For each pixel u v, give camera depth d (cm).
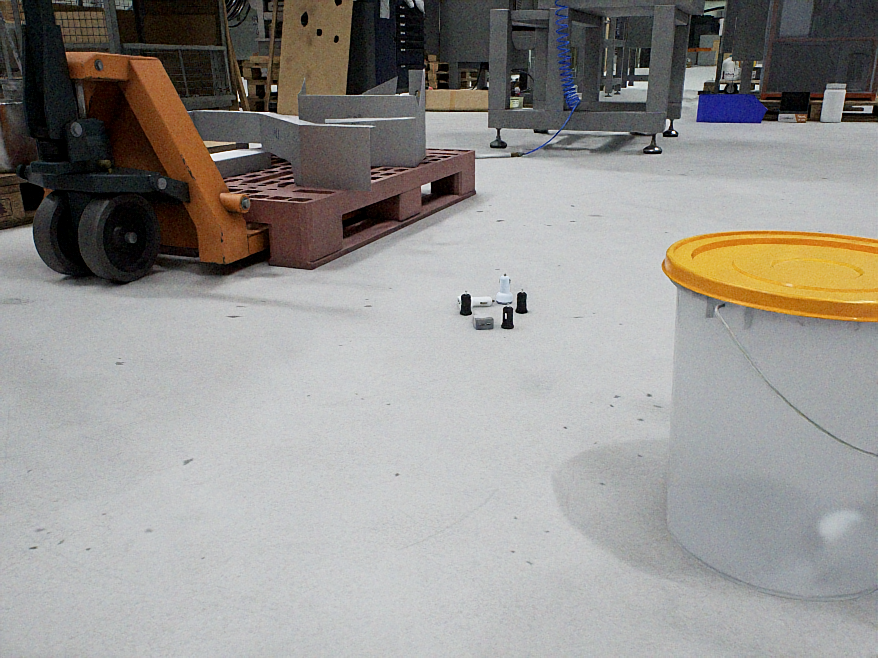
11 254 200.3
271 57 689.5
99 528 83.9
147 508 87.6
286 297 164.7
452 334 142.6
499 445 101.7
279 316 152.6
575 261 194.1
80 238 165.8
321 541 81.5
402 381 121.8
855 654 66.4
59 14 532.1
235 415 110.3
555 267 188.5
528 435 104.4
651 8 413.6
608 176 333.8
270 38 687.5
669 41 390.5
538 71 514.2
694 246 80.1
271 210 184.5
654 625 69.6
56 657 66.1
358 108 237.5
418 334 142.6
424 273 183.2
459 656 65.9
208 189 175.3
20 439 103.5
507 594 73.5
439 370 126.2
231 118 244.4
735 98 598.3
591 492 90.7
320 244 188.4
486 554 79.4
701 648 66.9
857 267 73.7
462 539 81.8
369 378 123.0
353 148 195.0
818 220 242.4
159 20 643.6
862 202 272.0
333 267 188.5
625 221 241.6
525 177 331.3
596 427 106.7
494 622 69.9
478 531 83.2
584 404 113.8
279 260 188.3
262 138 240.6
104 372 125.4
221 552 79.8
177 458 98.5
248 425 107.3
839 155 401.7
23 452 100.1
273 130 225.5
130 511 87.0
